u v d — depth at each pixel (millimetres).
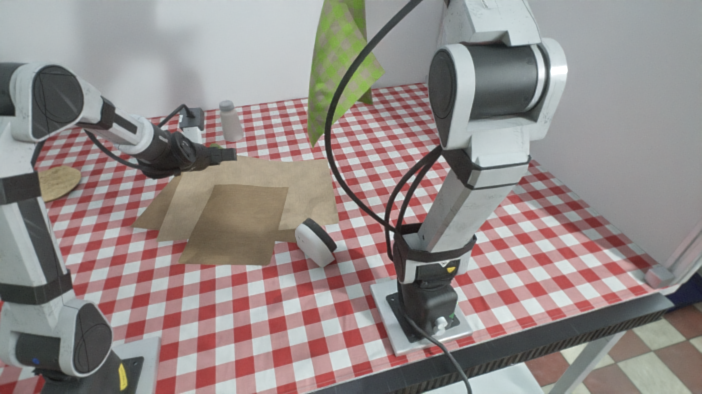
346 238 747
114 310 625
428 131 1073
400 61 1272
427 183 883
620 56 684
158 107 1151
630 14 653
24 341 410
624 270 675
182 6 1002
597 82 739
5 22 923
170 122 1137
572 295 635
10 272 371
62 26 959
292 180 896
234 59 1123
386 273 677
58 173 892
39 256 374
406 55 1264
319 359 554
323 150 1002
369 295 641
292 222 781
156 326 601
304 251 707
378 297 622
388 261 699
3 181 333
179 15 1013
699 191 599
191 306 629
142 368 534
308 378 533
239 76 1158
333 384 528
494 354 560
